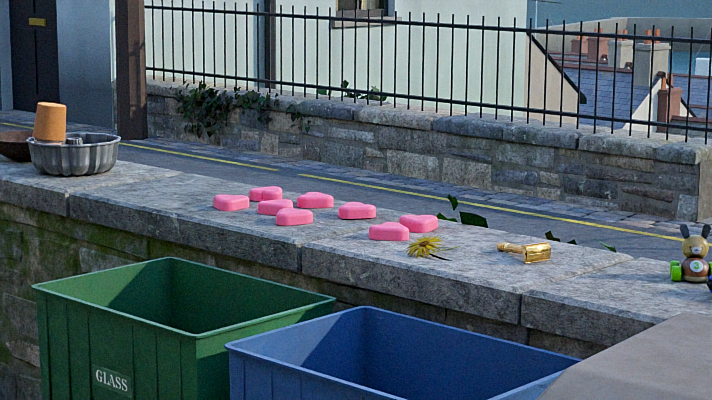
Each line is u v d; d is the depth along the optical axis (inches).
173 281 126.94
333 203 134.71
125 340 108.13
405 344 107.80
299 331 105.02
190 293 125.43
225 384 104.97
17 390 154.08
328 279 117.29
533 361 99.33
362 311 110.19
